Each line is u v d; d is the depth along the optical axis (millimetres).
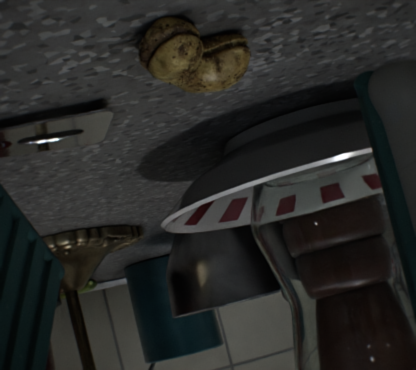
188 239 437
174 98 193
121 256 522
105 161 241
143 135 221
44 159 219
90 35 140
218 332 593
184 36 139
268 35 164
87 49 146
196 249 429
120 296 697
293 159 211
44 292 131
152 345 580
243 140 243
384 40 187
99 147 222
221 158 259
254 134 240
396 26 179
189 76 150
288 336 744
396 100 104
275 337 739
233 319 729
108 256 503
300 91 216
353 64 202
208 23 149
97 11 131
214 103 207
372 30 177
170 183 304
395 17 172
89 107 183
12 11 122
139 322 590
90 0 126
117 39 145
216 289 418
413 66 108
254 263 419
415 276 85
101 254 388
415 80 105
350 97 238
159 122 212
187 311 428
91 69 158
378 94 106
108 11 132
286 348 741
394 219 94
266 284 417
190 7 139
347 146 209
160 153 249
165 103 195
